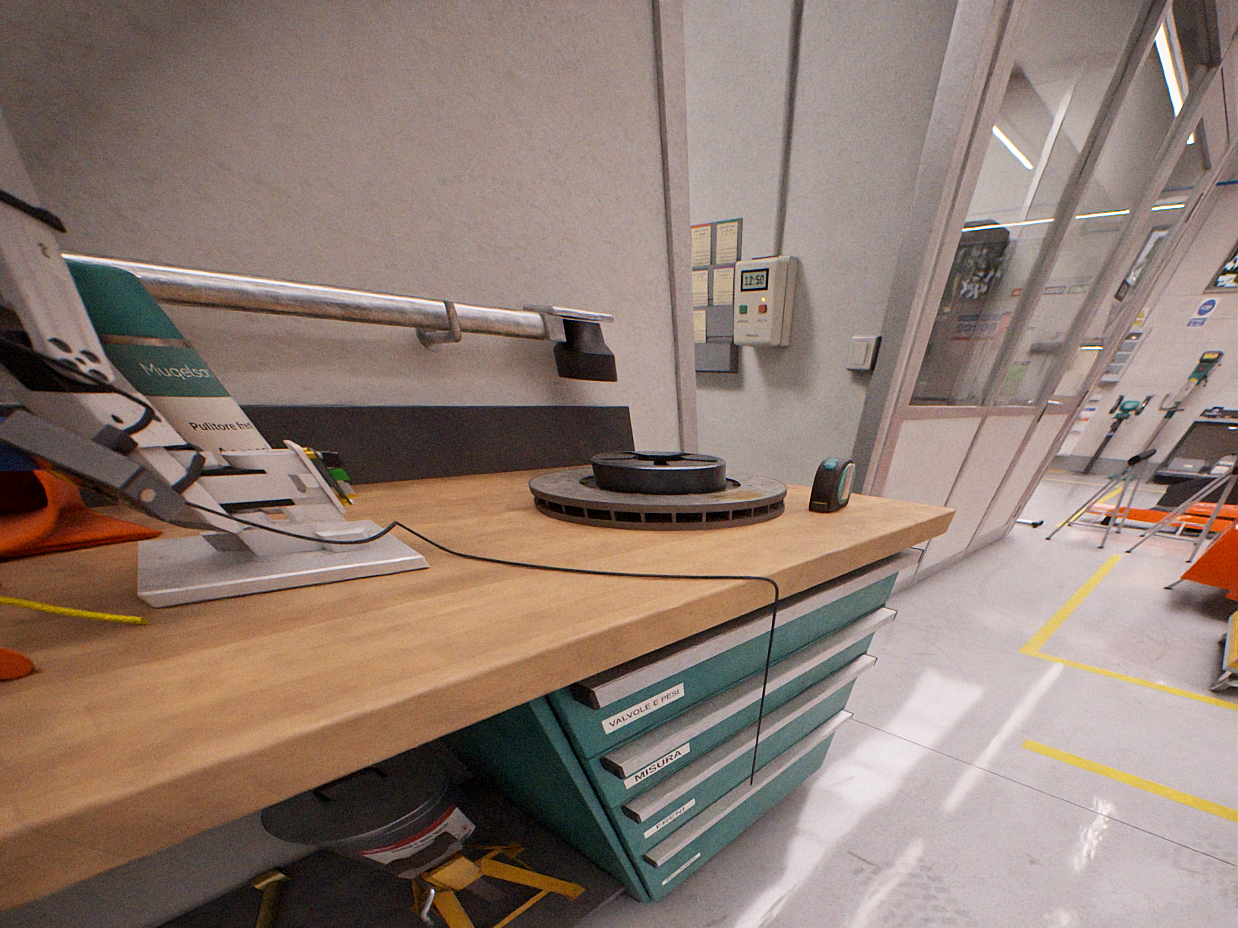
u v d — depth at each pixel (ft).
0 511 1.292
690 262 2.412
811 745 2.945
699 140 4.053
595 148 1.908
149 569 0.995
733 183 4.125
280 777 0.646
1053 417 8.739
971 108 3.065
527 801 2.671
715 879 3.421
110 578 1.040
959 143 3.172
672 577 1.157
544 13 1.603
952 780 4.389
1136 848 3.797
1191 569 7.703
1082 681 6.021
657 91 1.935
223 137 1.334
